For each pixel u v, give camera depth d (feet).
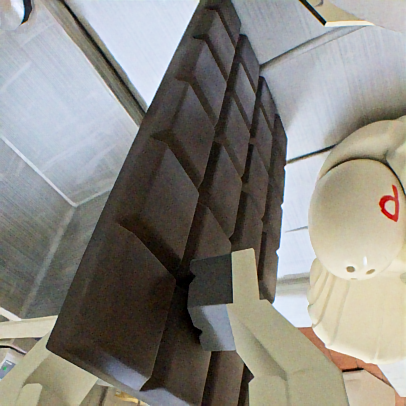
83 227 2.075
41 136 1.842
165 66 0.517
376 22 0.228
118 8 0.452
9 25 1.229
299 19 0.396
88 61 0.507
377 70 0.416
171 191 0.238
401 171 0.425
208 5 0.355
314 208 0.507
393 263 0.506
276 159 0.477
